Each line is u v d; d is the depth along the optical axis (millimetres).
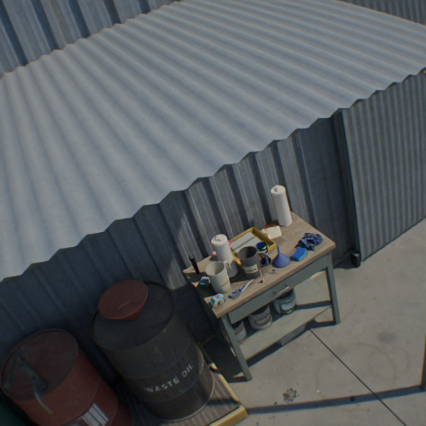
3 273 1013
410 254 3830
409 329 3198
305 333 3501
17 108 1804
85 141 1436
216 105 1391
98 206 1138
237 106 1380
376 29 1606
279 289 2969
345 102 1259
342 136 3275
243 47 1707
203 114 1363
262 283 2898
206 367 3065
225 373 3405
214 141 1255
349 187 3531
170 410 2882
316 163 3489
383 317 3378
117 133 1402
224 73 1571
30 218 1175
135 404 3177
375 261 3904
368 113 3246
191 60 1748
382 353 3111
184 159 1203
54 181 1287
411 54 1402
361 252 3857
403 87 3308
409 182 3797
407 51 1420
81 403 2532
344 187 3733
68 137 1459
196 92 1494
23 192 1285
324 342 3370
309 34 1703
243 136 1244
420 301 3376
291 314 3391
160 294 2829
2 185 1359
